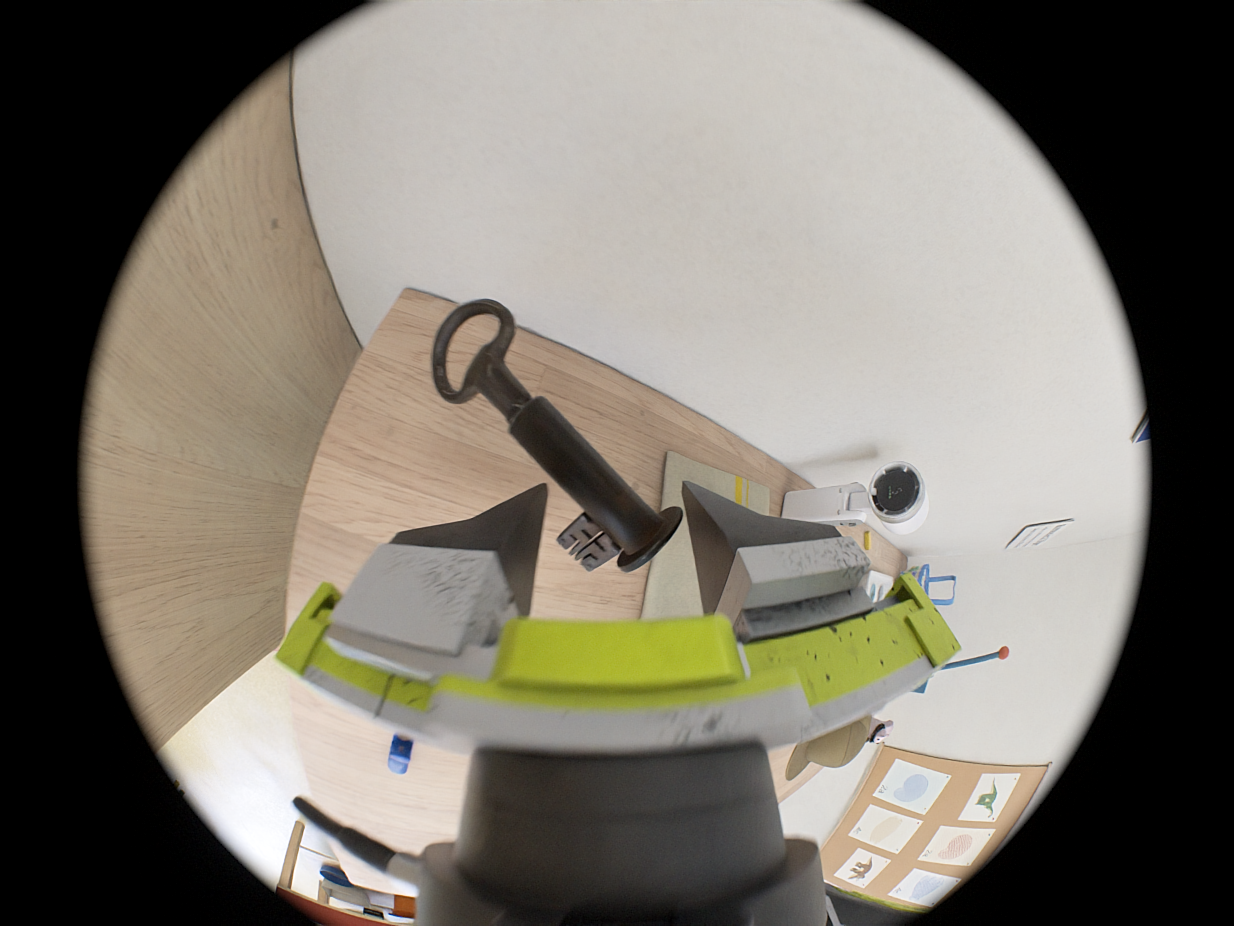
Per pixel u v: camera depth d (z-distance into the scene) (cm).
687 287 16.0
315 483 14.1
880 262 9.1
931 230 5.5
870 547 51.6
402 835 9.4
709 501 10.1
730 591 7.1
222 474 9.6
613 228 12.9
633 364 25.4
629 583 24.3
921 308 9.9
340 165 6.1
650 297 17.6
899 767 43.9
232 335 7.3
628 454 25.7
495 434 20.8
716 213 10.6
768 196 8.7
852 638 5.2
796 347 17.9
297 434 20.2
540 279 17.5
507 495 20.7
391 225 12.1
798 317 15.3
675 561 25.9
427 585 5.7
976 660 33.1
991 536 37.0
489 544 7.4
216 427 8.2
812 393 22.0
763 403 25.9
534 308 20.5
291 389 17.0
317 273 13.6
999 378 9.3
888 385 17.1
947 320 9.3
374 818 9.0
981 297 6.2
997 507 24.5
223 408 8.6
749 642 5.8
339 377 25.6
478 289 18.8
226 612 9.3
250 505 13.8
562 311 20.4
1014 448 13.0
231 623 9.7
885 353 14.5
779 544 6.8
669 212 11.3
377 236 12.8
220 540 9.6
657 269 15.2
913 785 32.7
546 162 9.1
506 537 7.7
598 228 13.0
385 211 10.8
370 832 7.8
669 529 11.3
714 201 10.0
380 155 6.7
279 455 17.6
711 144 7.1
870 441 25.3
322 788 7.6
